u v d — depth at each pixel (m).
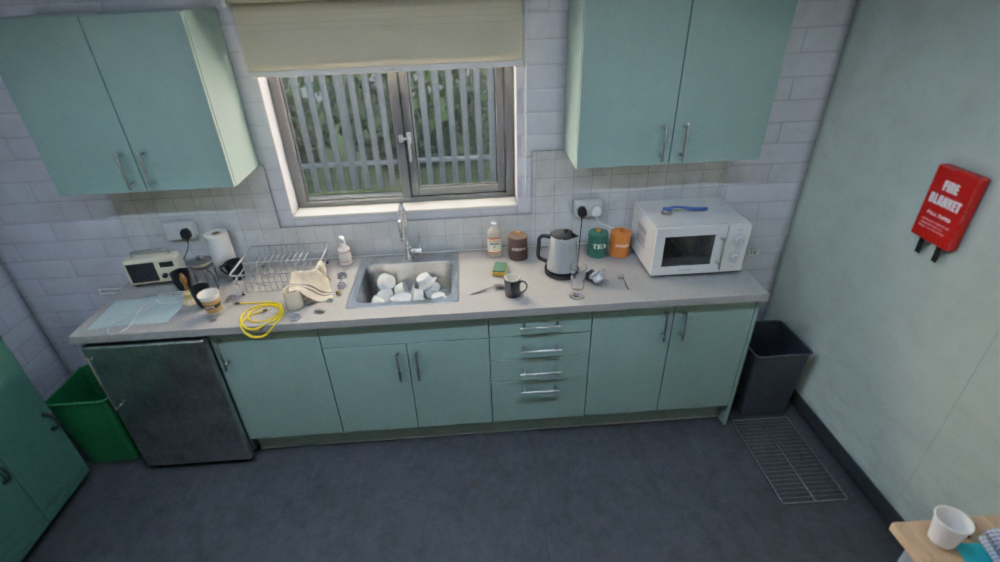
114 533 2.374
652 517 2.352
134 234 2.637
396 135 2.579
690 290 2.373
